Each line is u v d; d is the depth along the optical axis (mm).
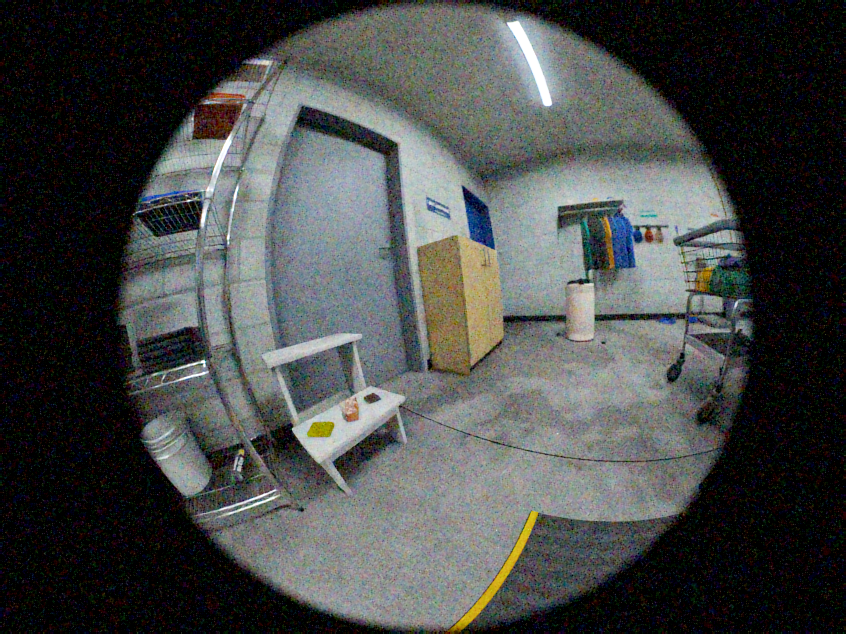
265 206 527
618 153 1133
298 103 421
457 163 2009
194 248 272
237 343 461
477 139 1797
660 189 870
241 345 491
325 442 386
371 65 505
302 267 846
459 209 1955
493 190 2704
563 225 2156
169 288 193
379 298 1289
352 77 590
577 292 1446
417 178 1374
